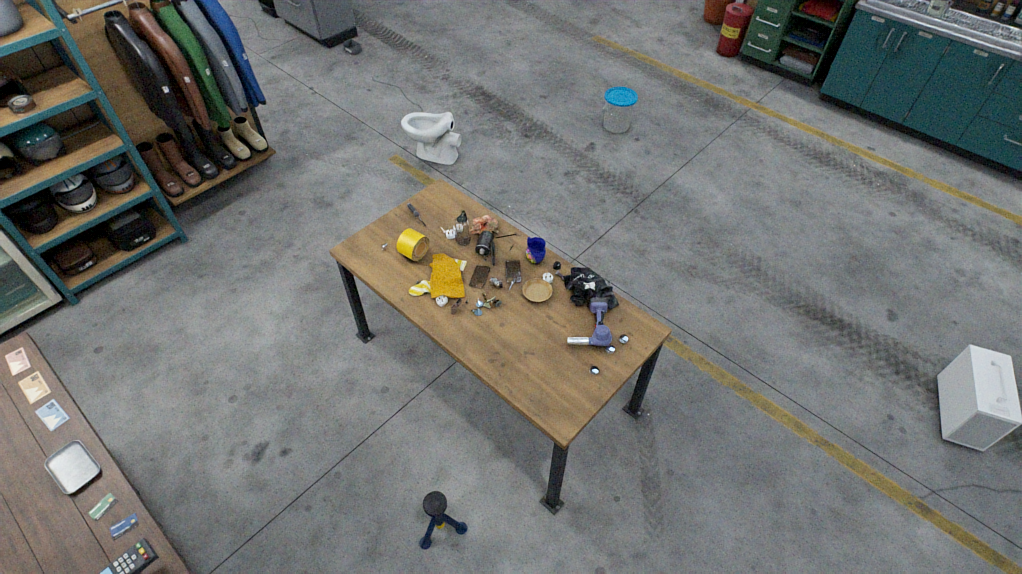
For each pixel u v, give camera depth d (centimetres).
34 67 341.2
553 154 491.9
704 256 418.7
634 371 268.1
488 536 295.9
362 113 528.1
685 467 319.3
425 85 557.6
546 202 454.1
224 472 316.3
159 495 308.3
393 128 514.0
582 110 532.7
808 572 285.9
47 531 204.9
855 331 377.6
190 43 345.0
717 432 332.5
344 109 531.9
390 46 603.4
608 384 262.7
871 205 453.7
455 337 278.6
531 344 276.2
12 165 343.8
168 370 356.7
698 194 460.8
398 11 652.0
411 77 566.3
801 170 480.1
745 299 393.9
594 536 296.1
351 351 366.0
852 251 422.5
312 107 533.6
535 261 304.1
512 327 282.4
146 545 193.1
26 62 337.3
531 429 333.1
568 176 473.9
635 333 280.5
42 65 346.1
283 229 434.0
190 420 335.7
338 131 510.8
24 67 337.8
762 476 316.4
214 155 429.3
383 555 289.9
